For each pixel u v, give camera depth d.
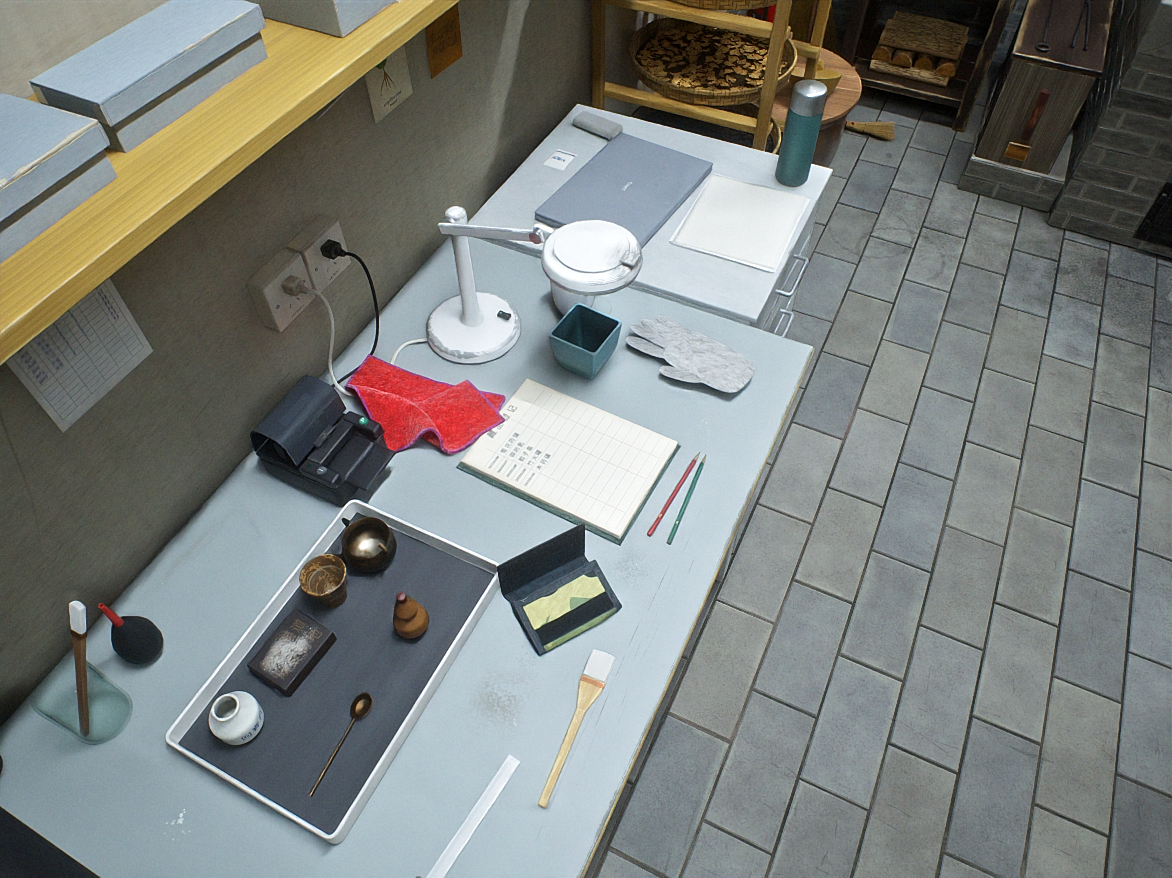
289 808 0.920
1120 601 1.901
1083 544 1.997
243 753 0.958
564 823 0.916
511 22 1.539
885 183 2.927
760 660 1.827
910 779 1.661
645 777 1.670
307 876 0.884
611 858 1.576
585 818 0.920
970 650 1.831
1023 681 1.785
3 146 0.629
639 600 1.087
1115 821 1.603
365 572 1.107
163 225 0.671
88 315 0.925
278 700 0.998
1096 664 1.806
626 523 1.148
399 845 0.903
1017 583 1.934
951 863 1.562
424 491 1.199
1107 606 1.893
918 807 1.627
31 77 0.778
